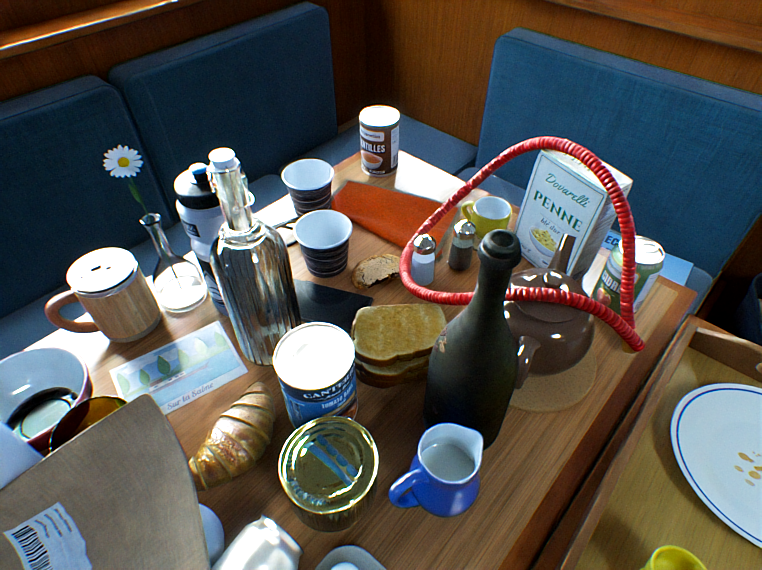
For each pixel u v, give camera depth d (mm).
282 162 1514
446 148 1541
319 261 751
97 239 1182
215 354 685
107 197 1152
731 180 1069
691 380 652
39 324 1068
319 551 521
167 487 496
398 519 542
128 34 1102
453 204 794
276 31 1281
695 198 1135
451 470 531
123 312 655
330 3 1467
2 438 452
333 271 774
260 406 580
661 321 730
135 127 1153
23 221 1042
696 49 1056
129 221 1224
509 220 882
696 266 1227
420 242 716
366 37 1632
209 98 1222
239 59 1238
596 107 1168
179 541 461
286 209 899
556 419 623
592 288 773
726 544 522
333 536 530
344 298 744
